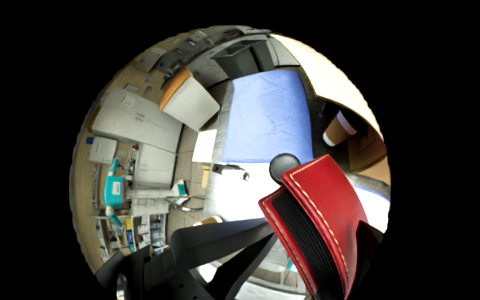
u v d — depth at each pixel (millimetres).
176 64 1119
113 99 591
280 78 239
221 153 374
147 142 1498
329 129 156
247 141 316
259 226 50
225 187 353
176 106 1054
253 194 299
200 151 836
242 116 332
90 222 774
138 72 835
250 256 53
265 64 617
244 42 446
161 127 1663
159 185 1839
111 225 1114
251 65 604
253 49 428
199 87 935
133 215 1389
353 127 90
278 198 52
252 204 298
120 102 763
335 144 166
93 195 885
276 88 263
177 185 1679
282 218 52
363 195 130
